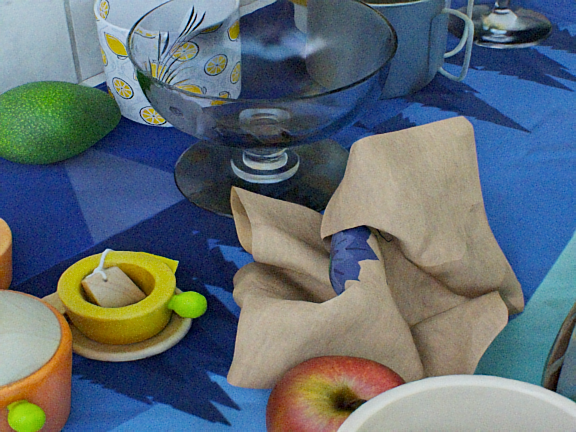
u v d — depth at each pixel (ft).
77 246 2.092
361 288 1.698
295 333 1.681
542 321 1.933
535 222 2.136
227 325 1.933
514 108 2.430
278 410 1.585
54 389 1.616
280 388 1.610
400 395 1.147
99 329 1.820
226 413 1.781
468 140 1.894
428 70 2.419
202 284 2.011
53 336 1.613
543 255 2.064
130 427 1.759
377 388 1.581
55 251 2.081
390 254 1.922
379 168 1.791
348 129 2.372
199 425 1.762
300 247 1.907
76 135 2.185
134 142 2.342
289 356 1.689
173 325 1.895
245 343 1.694
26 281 2.019
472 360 1.715
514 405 1.177
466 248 1.862
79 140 2.199
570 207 2.170
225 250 2.081
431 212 1.817
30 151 2.163
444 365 1.797
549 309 1.956
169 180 2.242
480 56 2.594
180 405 1.794
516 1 2.796
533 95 2.469
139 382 1.832
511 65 2.564
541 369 1.847
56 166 2.281
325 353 1.724
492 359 1.866
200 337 1.911
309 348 1.699
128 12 2.397
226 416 1.776
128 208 2.176
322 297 1.974
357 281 1.708
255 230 1.904
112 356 1.832
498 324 1.684
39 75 2.425
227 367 1.858
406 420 1.197
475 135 2.353
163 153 2.311
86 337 1.877
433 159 1.847
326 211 1.883
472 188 1.904
